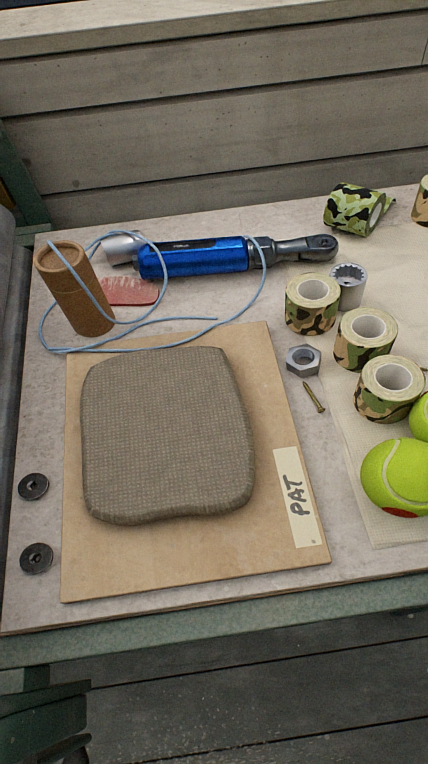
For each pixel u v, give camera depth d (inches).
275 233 23.78
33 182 24.54
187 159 26.17
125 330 20.86
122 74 21.95
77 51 21.03
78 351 19.79
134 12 20.82
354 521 15.81
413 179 29.46
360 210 21.54
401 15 21.45
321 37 21.73
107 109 23.33
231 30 20.99
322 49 22.18
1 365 20.32
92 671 41.74
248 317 20.89
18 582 15.32
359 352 17.59
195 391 17.41
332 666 40.97
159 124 24.24
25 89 21.95
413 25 21.81
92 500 15.35
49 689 16.05
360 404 17.32
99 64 21.46
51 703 15.80
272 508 15.74
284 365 19.39
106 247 21.97
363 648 41.58
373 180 29.11
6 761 12.77
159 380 17.76
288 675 40.79
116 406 17.24
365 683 40.17
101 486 15.60
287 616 15.05
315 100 24.25
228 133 25.17
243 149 26.10
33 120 23.25
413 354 19.26
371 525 15.59
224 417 16.76
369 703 39.40
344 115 25.17
